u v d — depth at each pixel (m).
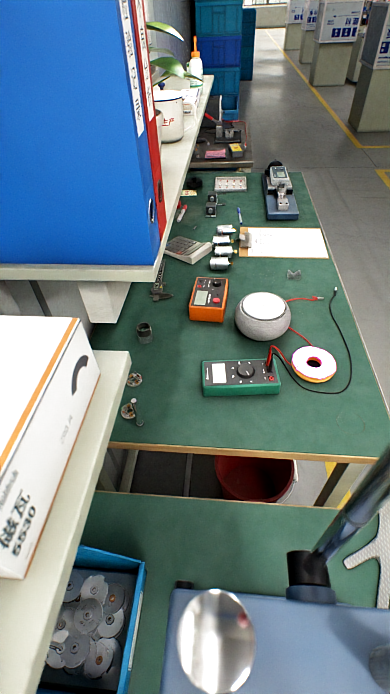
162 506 0.635
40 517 0.220
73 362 0.259
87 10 0.277
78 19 0.281
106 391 0.303
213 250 1.272
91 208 0.396
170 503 0.639
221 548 0.583
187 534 0.600
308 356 0.842
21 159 0.364
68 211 0.401
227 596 0.176
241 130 2.298
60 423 0.242
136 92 0.338
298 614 0.240
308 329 0.954
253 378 0.793
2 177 0.379
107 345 0.940
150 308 1.046
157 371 0.867
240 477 1.450
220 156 1.922
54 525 0.226
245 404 0.787
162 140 0.809
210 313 0.967
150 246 0.425
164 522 0.616
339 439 0.716
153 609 0.528
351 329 0.947
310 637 0.231
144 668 0.482
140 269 0.439
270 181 1.563
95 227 0.413
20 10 0.280
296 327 0.962
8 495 0.186
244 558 0.571
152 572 0.563
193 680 0.155
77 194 0.386
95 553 0.495
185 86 1.350
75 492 0.241
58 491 0.242
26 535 0.205
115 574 0.547
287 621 0.237
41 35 0.290
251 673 0.220
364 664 0.221
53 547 0.217
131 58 0.318
